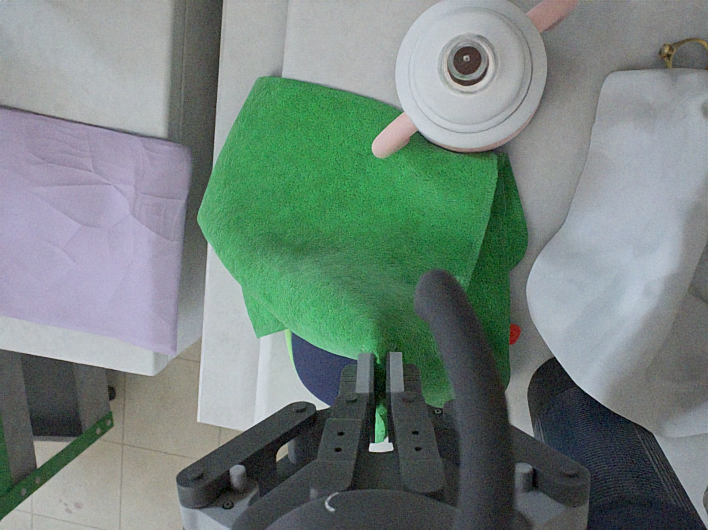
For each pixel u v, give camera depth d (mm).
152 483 1553
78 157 431
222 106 409
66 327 456
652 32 334
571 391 321
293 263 344
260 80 385
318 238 364
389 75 362
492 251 363
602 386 283
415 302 131
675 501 228
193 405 1493
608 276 320
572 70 344
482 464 85
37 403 1481
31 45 425
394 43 358
